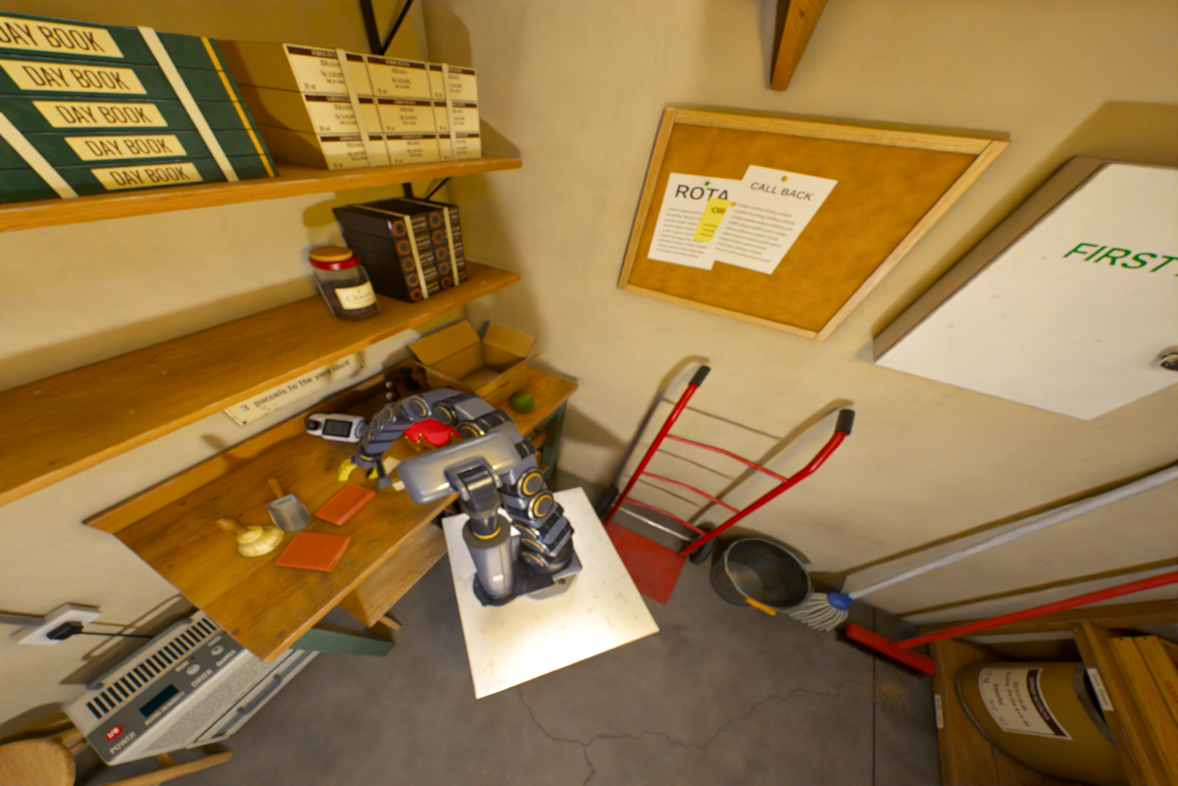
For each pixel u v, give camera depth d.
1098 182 0.445
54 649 0.843
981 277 0.555
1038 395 0.629
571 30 0.666
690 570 1.595
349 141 0.579
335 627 0.923
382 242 0.772
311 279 0.863
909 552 1.212
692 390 0.964
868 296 0.748
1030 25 0.459
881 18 0.506
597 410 1.448
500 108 0.816
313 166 0.594
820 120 0.602
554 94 0.750
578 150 0.804
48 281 0.551
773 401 1.036
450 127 0.695
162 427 0.539
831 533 1.325
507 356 1.237
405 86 0.598
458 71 0.651
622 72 0.675
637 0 0.601
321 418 1.013
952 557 1.012
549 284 1.108
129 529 0.803
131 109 0.385
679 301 0.924
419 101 0.628
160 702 0.838
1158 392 0.648
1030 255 0.515
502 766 1.092
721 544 1.701
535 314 1.227
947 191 0.578
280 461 0.971
